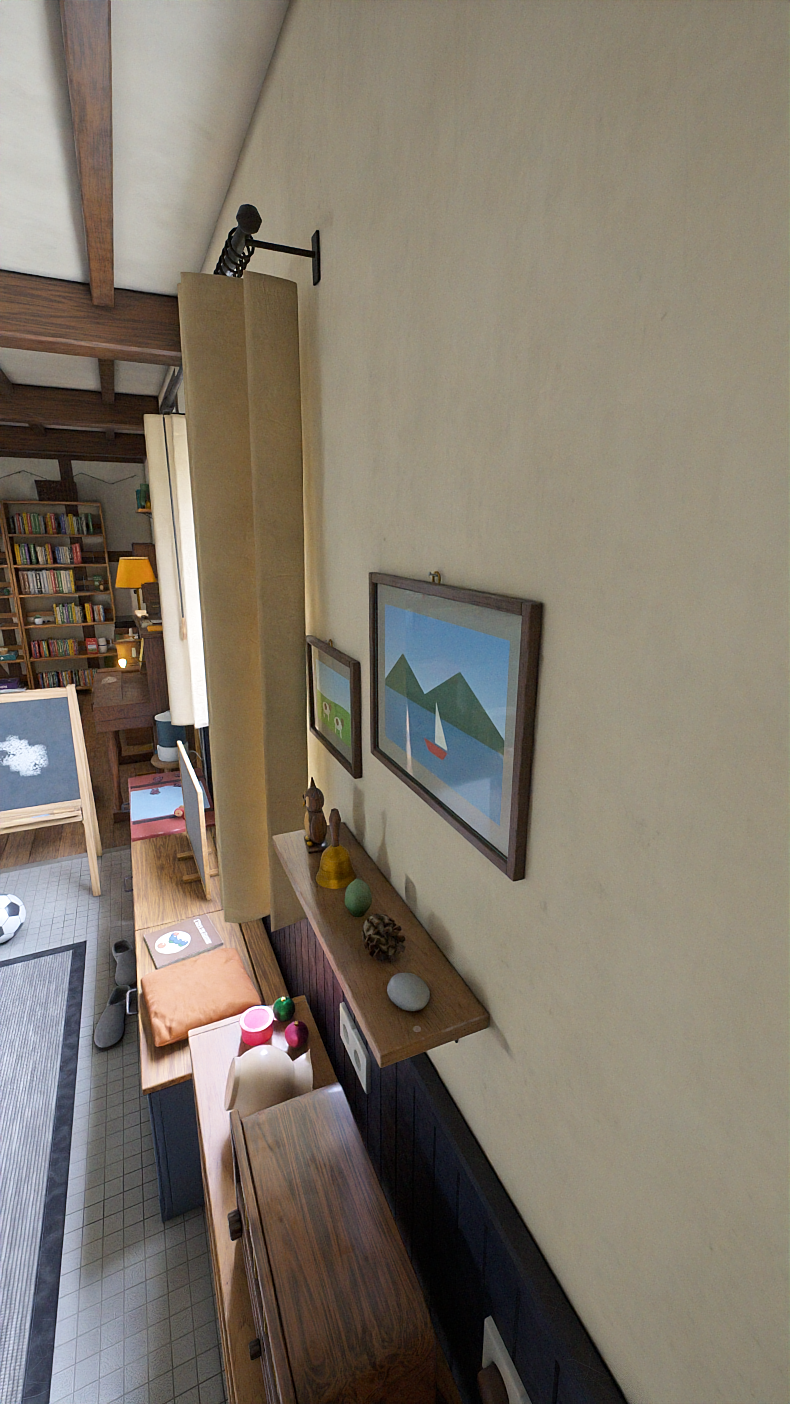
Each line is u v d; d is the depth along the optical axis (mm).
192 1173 1683
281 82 1108
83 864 3420
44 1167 1823
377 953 839
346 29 840
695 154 393
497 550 640
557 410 534
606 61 450
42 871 3352
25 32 1100
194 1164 1678
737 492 389
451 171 645
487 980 764
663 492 441
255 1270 929
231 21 1067
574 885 583
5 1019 2356
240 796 1293
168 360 2437
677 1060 489
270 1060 1280
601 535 501
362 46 802
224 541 1152
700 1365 506
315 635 1301
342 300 958
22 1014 2379
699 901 451
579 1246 644
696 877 451
